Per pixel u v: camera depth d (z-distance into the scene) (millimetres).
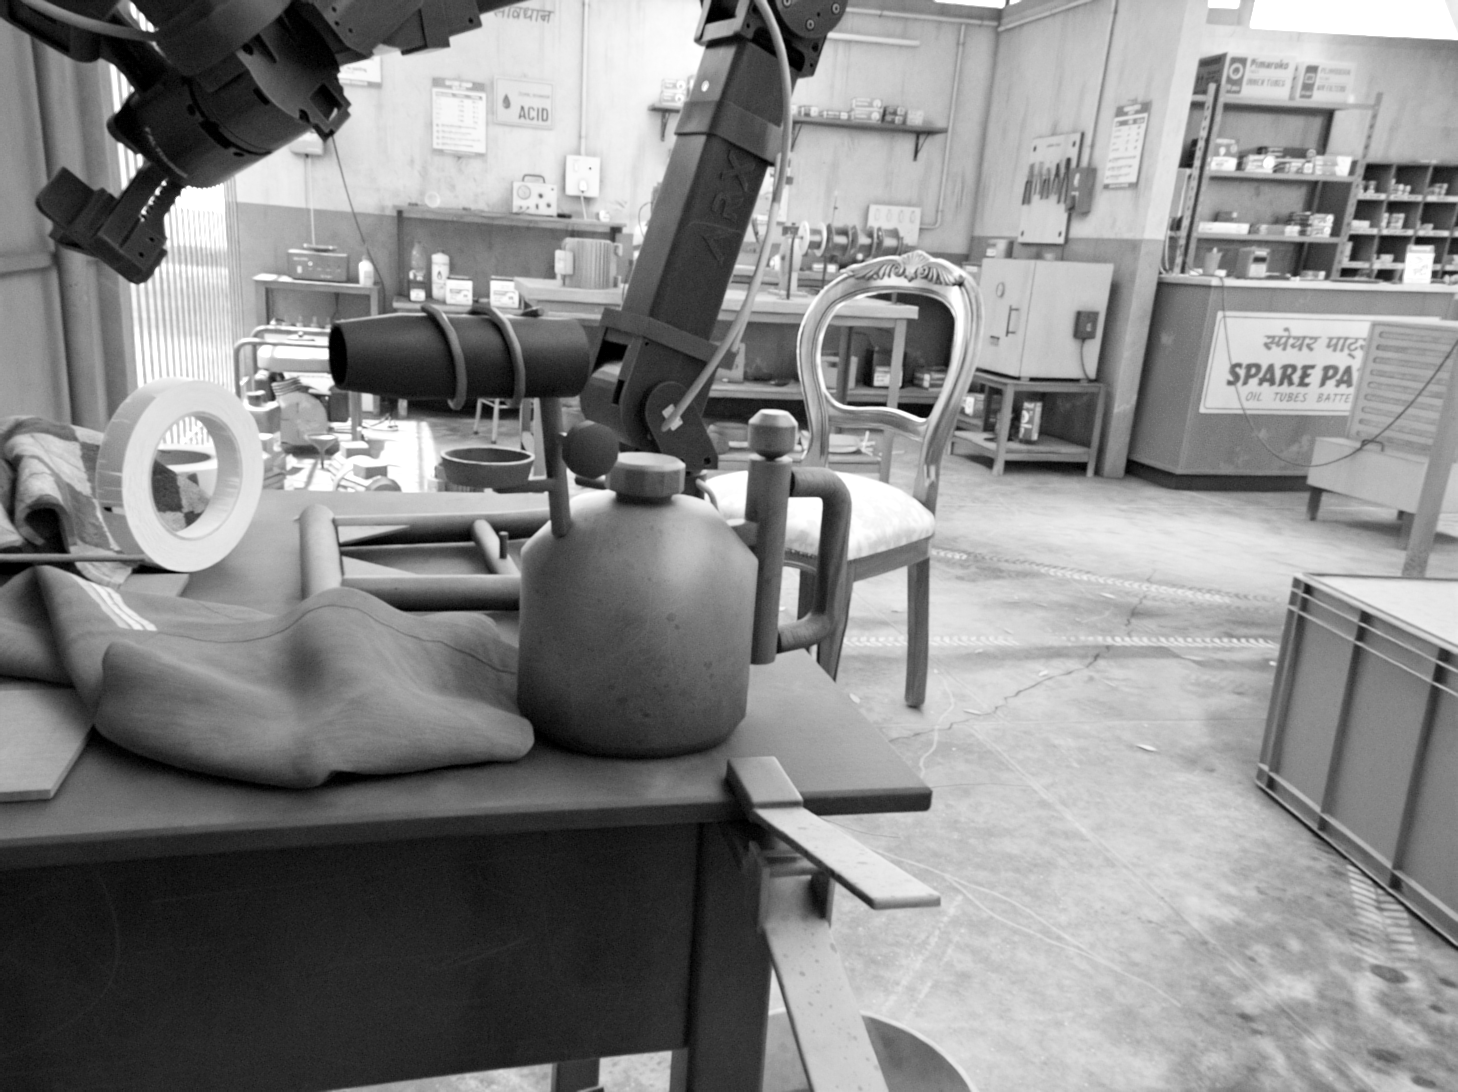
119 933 526
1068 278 5397
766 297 4122
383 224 6223
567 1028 589
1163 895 1957
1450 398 3872
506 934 568
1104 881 1984
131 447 717
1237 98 6706
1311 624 2246
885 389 6635
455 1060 579
